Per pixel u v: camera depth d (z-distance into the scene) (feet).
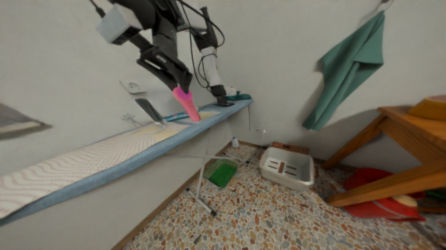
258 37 1.692
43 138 1.001
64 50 0.962
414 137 1.038
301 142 2.757
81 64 1.054
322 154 2.672
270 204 2.165
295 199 2.172
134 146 0.850
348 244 1.515
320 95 1.723
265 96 2.367
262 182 2.657
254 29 1.648
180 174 2.640
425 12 0.943
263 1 1.397
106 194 1.524
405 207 1.204
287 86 1.978
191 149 2.706
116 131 1.415
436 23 0.951
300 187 2.078
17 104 0.865
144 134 1.106
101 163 0.680
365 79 1.400
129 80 1.297
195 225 2.048
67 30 0.946
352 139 1.917
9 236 1.003
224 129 3.816
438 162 0.806
